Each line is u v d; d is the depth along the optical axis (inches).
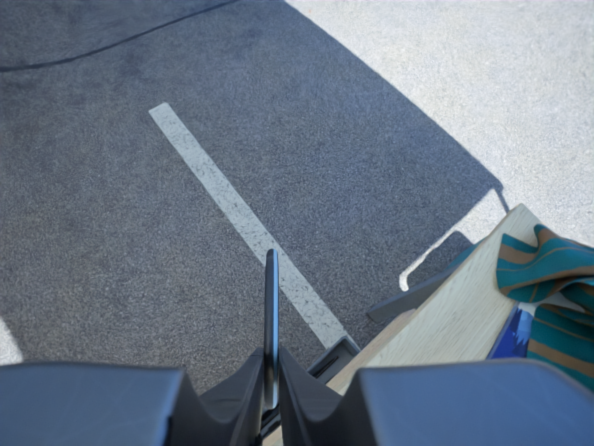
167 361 47.11
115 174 58.31
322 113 64.93
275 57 70.25
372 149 62.13
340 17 76.29
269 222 55.84
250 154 60.81
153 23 73.74
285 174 59.48
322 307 50.79
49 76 66.83
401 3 79.74
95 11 74.87
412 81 69.17
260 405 4.46
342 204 57.58
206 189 57.79
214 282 51.69
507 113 67.23
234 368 47.12
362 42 73.14
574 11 78.13
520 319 17.36
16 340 47.16
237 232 54.96
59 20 73.06
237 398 2.90
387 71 69.95
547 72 72.01
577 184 60.98
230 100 65.38
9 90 64.89
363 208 57.42
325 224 56.04
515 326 17.20
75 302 49.64
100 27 72.93
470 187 59.80
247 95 66.00
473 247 48.93
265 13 75.85
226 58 69.70
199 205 56.58
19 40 69.94
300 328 49.52
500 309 17.73
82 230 54.14
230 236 54.65
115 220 55.02
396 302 39.05
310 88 67.25
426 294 32.07
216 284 51.58
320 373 46.91
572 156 63.46
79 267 51.76
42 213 55.01
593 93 69.40
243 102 65.30
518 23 77.89
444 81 69.72
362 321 50.20
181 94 65.59
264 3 77.36
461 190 59.48
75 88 65.76
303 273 52.70
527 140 64.70
